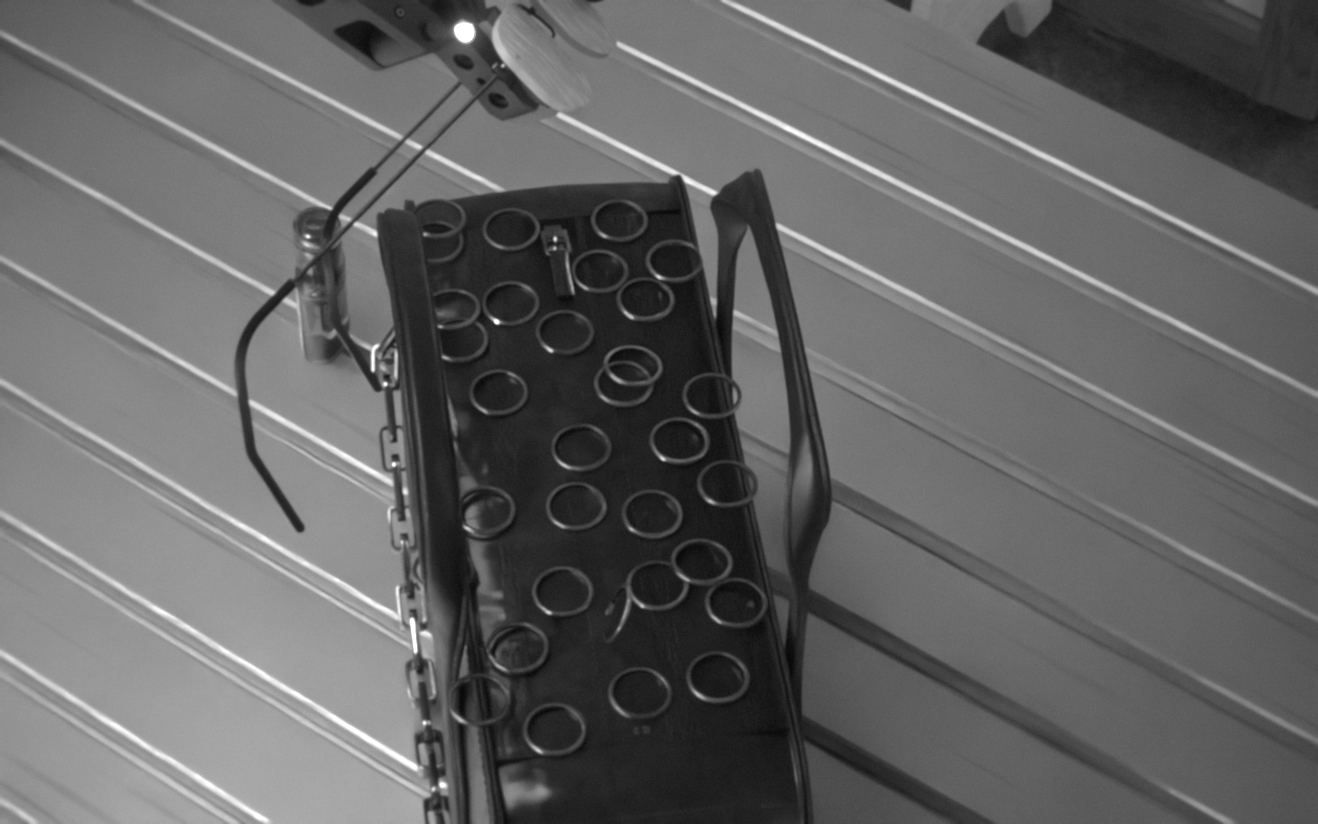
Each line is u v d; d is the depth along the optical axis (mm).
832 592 1386
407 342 1087
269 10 1599
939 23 2585
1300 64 2684
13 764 1322
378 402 1445
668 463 1181
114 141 1541
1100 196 1544
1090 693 1357
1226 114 2724
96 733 1347
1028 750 1338
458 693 1129
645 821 1096
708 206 1537
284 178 1529
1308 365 1471
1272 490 1433
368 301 1482
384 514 1407
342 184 1527
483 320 1222
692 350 1217
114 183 1524
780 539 1403
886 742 1339
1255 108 2730
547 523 1162
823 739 1348
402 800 1317
